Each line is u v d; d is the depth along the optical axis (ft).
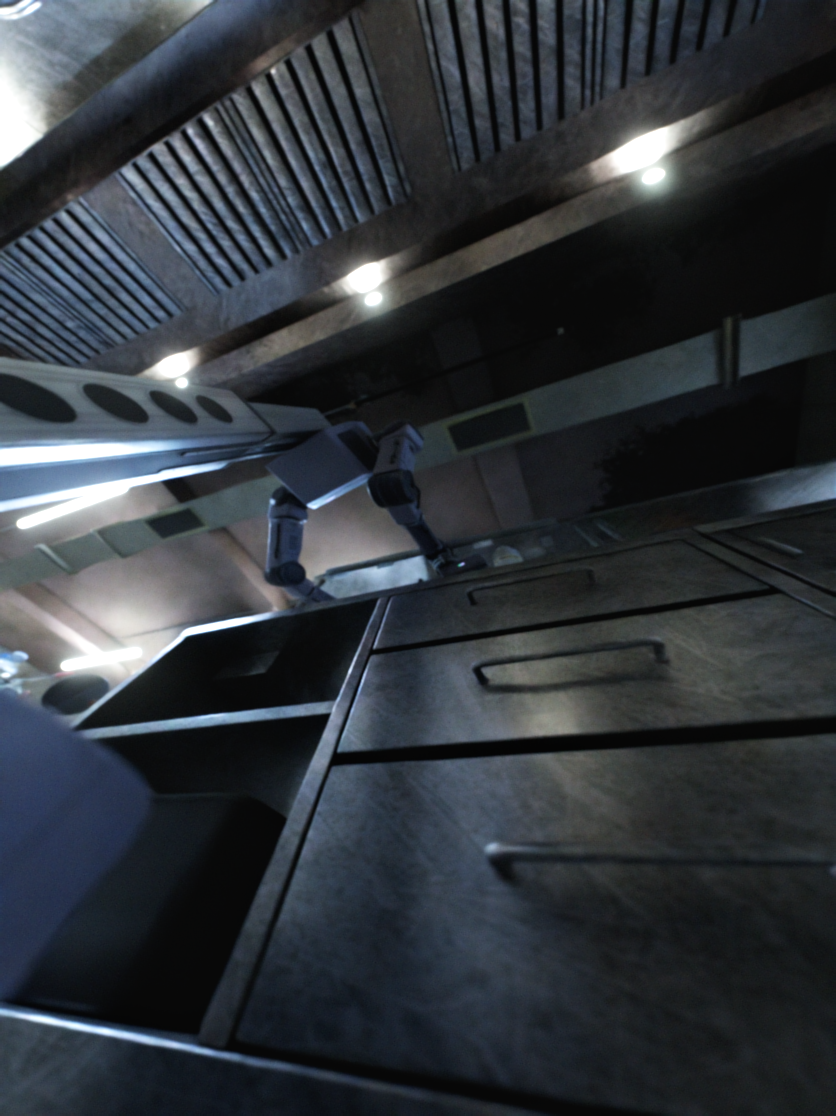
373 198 4.499
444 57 3.598
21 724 0.318
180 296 5.298
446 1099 0.560
